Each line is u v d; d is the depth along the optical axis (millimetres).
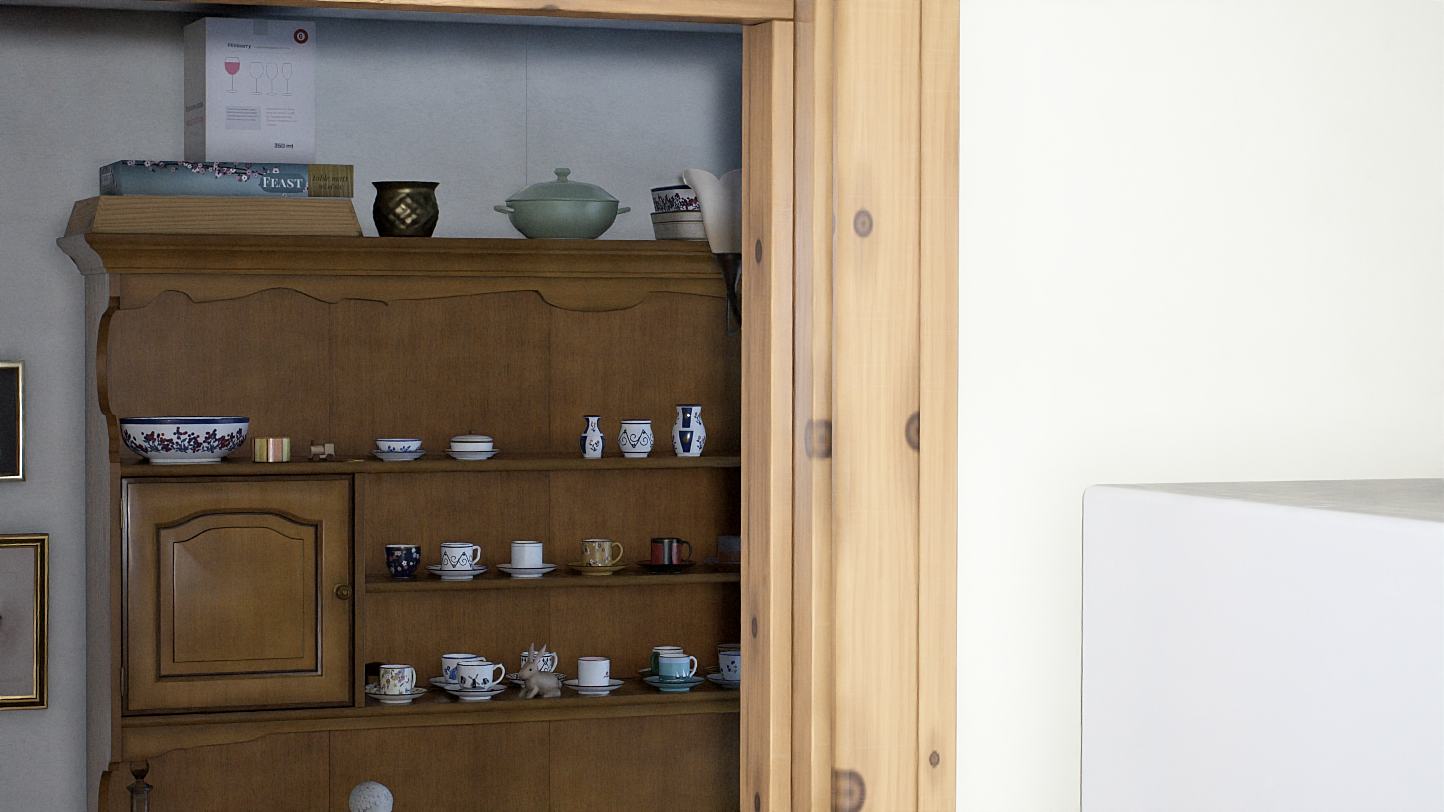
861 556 1469
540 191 5400
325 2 1418
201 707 5113
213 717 5117
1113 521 1462
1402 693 1228
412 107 5506
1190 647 1392
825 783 1483
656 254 5340
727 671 5501
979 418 1508
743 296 1564
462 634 5544
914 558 1480
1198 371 1552
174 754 5359
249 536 5132
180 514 5087
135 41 5323
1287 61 1566
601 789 5649
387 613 5492
